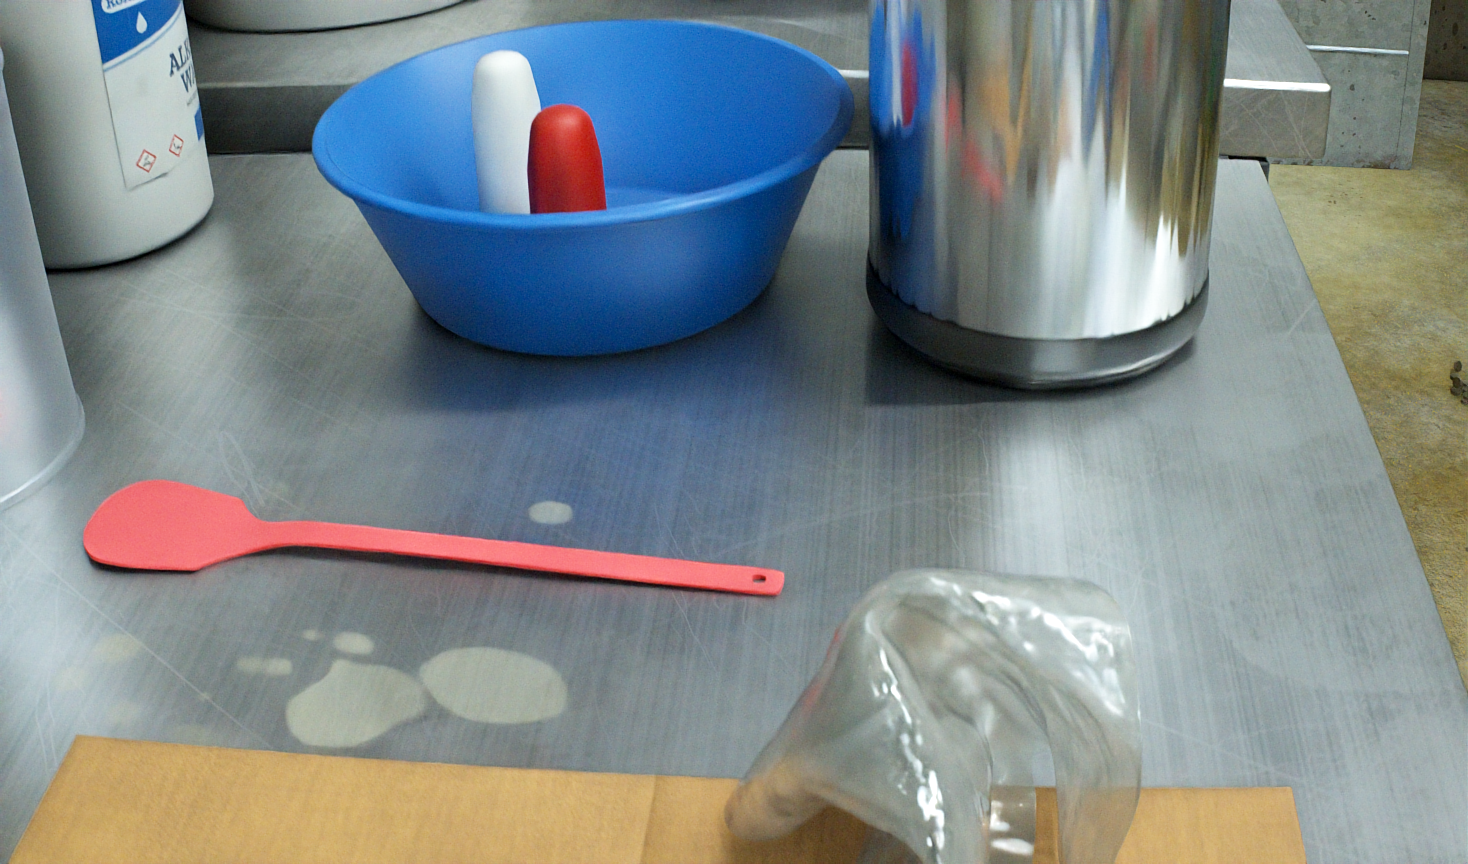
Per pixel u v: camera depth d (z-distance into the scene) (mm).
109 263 650
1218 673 422
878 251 557
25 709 428
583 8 824
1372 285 2451
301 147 779
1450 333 2322
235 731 420
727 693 426
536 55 663
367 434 537
